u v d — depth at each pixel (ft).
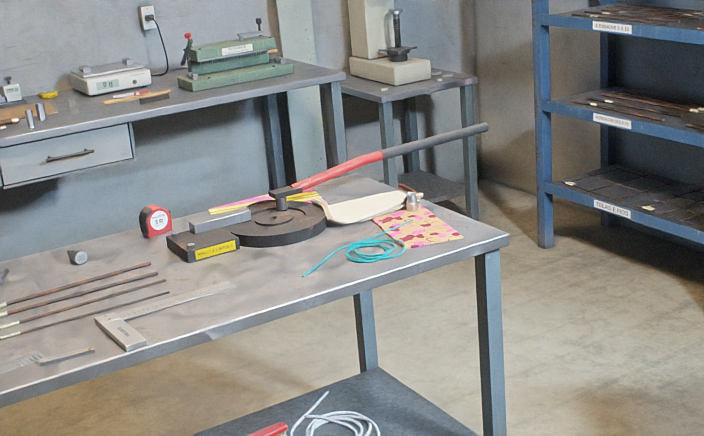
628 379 10.523
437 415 8.876
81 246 8.034
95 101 12.368
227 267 7.338
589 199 13.183
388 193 8.588
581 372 10.745
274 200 8.440
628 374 10.624
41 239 13.765
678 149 13.611
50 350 6.218
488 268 7.605
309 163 15.284
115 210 14.240
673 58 13.307
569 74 15.134
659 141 13.877
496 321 7.782
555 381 10.603
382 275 7.002
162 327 6.416
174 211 14.733
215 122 14.747
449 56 16.748
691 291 12.493
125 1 13.610
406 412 8.967
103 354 6.105
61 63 13.346
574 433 9.615
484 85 17.033
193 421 10.396
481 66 16.979
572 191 13.440
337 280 6.937
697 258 13.484
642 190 13.342
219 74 12.752
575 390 10.391
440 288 13.196
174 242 7.664
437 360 11.266
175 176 14.610
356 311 9.683
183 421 10.402
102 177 14.022
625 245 14.136
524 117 16.308
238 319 6.460
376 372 9.733
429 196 15.069
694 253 13.659
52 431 10.426
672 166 13.779
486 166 17.542
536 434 9.650
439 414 8.890
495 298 7.718
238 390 10.959
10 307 6.933
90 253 7.859
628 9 13.069
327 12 15.314
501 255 14.141
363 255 7.340
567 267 13.538
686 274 13.005
